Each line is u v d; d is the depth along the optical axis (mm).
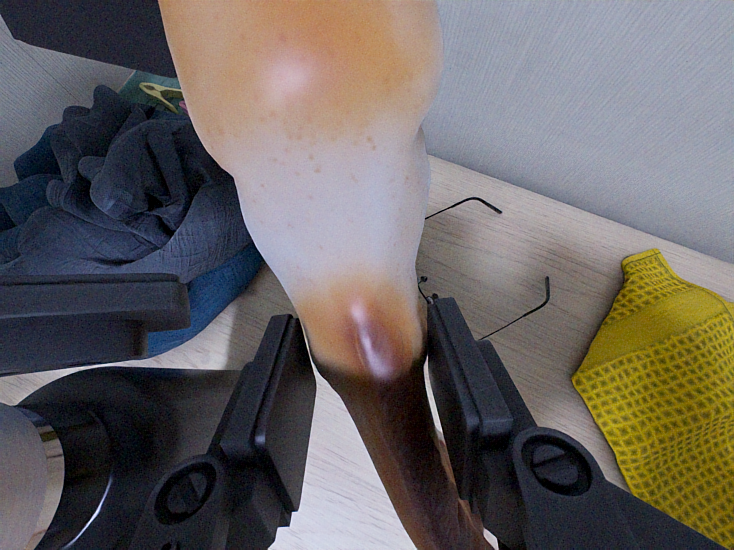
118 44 87
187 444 129
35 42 83
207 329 322
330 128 51
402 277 79
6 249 264
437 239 349
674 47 209
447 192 367
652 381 275
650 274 320
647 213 336
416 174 67
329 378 84
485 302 326
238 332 321
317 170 56
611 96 251
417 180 69
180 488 52
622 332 292
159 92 399
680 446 263
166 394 130
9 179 366
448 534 73
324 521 270
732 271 332
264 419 58
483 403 55
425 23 50
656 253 336
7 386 309
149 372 138
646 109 249
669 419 261
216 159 59
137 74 404
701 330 280
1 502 72
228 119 51
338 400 300
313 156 54
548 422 291
